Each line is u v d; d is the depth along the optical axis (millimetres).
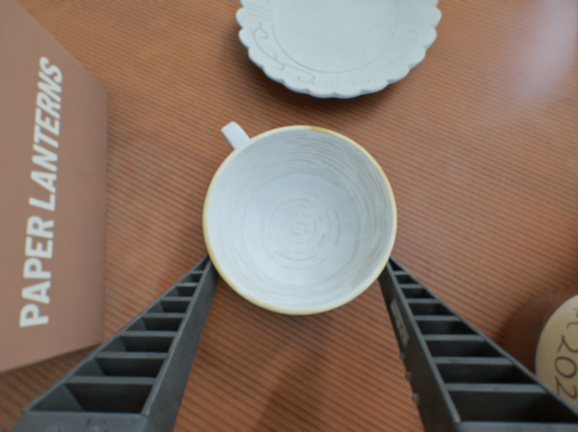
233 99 235
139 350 121
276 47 223
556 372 138
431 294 132
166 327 127
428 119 220
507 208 202
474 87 222
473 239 199
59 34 261
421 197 208
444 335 113
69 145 192
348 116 225
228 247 173
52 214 172
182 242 213
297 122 227
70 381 100
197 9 256
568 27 227
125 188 225
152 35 254
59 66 192
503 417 102
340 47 225
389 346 189
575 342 134
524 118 214
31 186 160
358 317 194
